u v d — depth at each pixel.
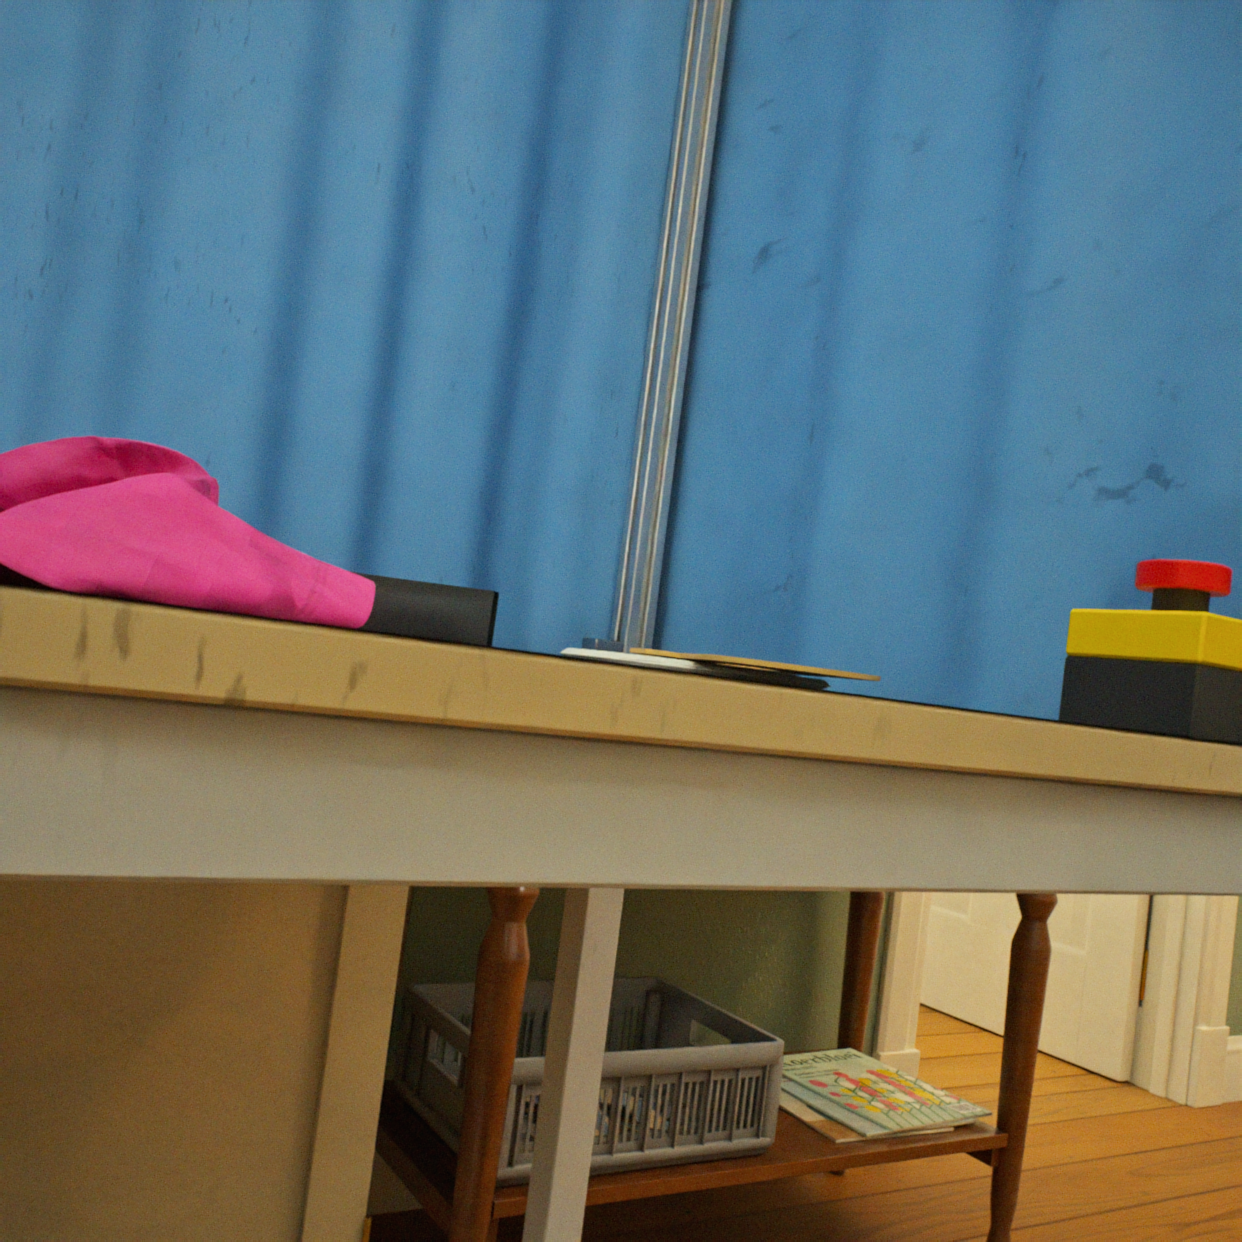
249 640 0.247
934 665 0.851
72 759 0.240
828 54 1.046
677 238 1.113
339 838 0.269
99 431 0.898
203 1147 1.061
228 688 0.245
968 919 3.069
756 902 1.967
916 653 0.872
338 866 0.269
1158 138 0.743
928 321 0.900
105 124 0.892
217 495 0.499
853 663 0.916
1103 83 0.774
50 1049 0.995
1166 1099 2.602
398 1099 1.520
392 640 0.264
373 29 1.000
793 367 1.032
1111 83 0.770
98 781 0.242
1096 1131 2.336
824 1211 1.816
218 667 0.244
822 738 0.331
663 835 0.316
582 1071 1.062
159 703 0.248
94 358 0.894
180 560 0.420
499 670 0.278
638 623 1.110
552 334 1.112
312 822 0.266
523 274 1.082
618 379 1.132
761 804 0.333
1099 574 0.740
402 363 1.027
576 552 1.118
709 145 1.129
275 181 0.953
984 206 0.869
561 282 1.116
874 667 0.903
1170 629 0.515
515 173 1.064
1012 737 0.372
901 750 0.347
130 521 0.426
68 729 0.239
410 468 1.031
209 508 0.446
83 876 0.241
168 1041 1.043
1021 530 0.778
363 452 0.993
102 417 0.900
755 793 0.332
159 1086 1.041
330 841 0.268
